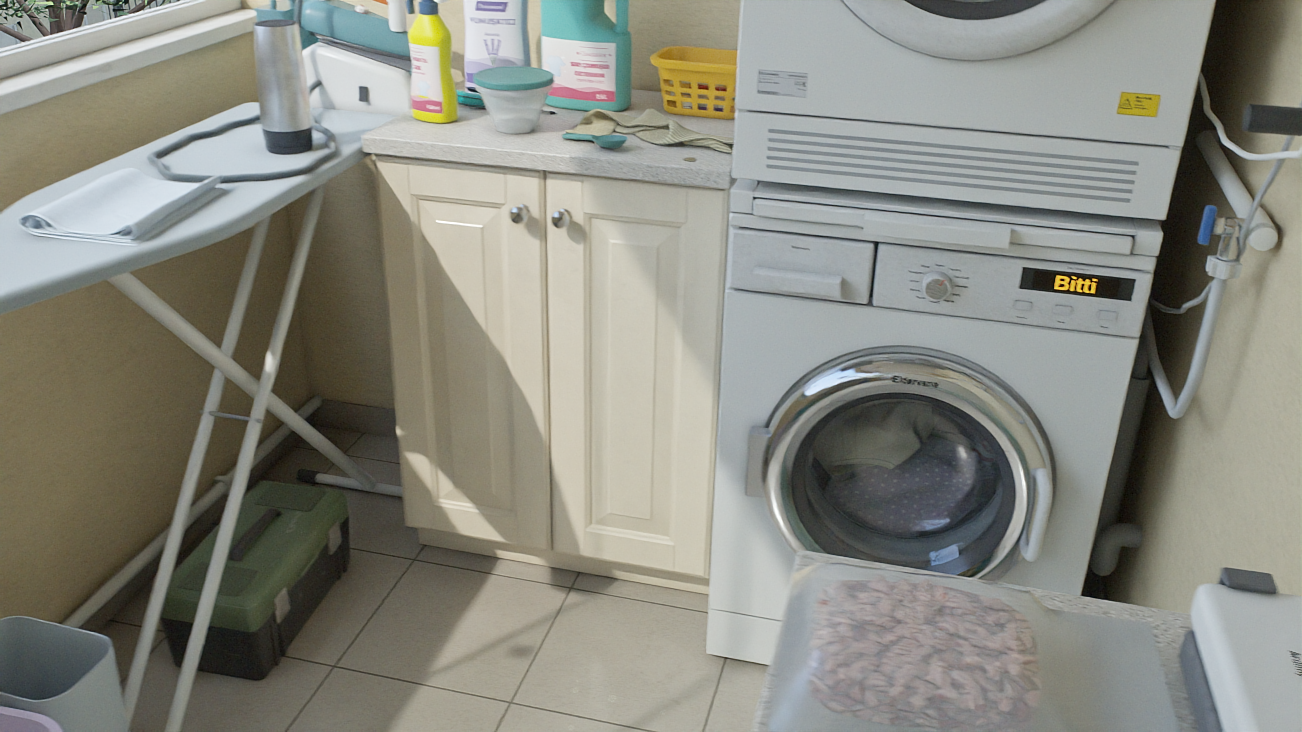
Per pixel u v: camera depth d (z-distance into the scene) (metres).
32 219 1.565
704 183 1.852
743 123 1.688
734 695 2.049
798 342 1.811
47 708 1.643
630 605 2.266
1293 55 1.458
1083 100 1.557
